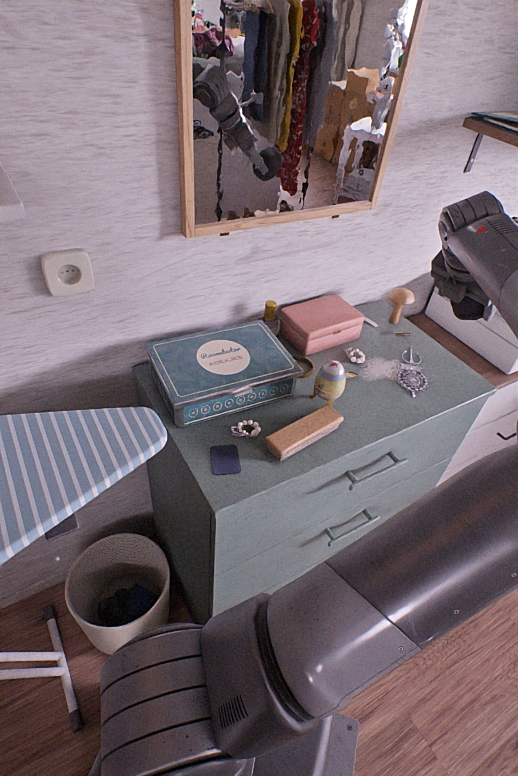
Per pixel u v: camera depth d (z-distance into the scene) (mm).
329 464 897
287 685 343
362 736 1242
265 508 891
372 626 335
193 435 910
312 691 336
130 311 963
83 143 724
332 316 1140
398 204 1163
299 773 530
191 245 937
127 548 1380
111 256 866
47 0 600
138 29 668
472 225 582
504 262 506
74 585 1267
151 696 370
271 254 1058
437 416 1023
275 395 984
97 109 705
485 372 1314
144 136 762
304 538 1104
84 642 1342
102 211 805
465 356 1361
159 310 999
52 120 685
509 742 1264
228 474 850
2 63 616
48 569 1395
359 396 1040
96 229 820
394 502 1283
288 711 344
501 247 522
